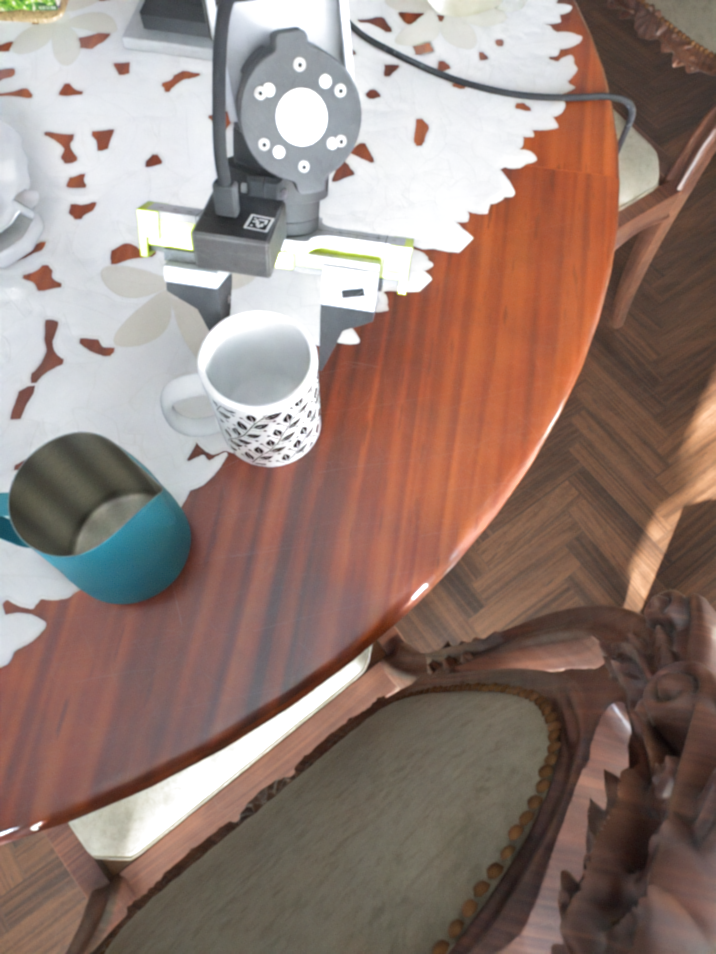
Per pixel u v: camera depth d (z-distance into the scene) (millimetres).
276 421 463
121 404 550
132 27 713
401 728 502
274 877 397
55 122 674
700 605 337
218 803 736
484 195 645
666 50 1043
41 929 1064
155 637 479
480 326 587
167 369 564
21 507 415
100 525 509
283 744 760
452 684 561
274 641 479
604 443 1416
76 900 1080
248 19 342
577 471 1389
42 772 443
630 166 1057
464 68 715
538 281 607
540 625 510
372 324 586
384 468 533
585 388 1467
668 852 227
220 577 496
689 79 1859
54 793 438
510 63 719
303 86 331
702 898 221
